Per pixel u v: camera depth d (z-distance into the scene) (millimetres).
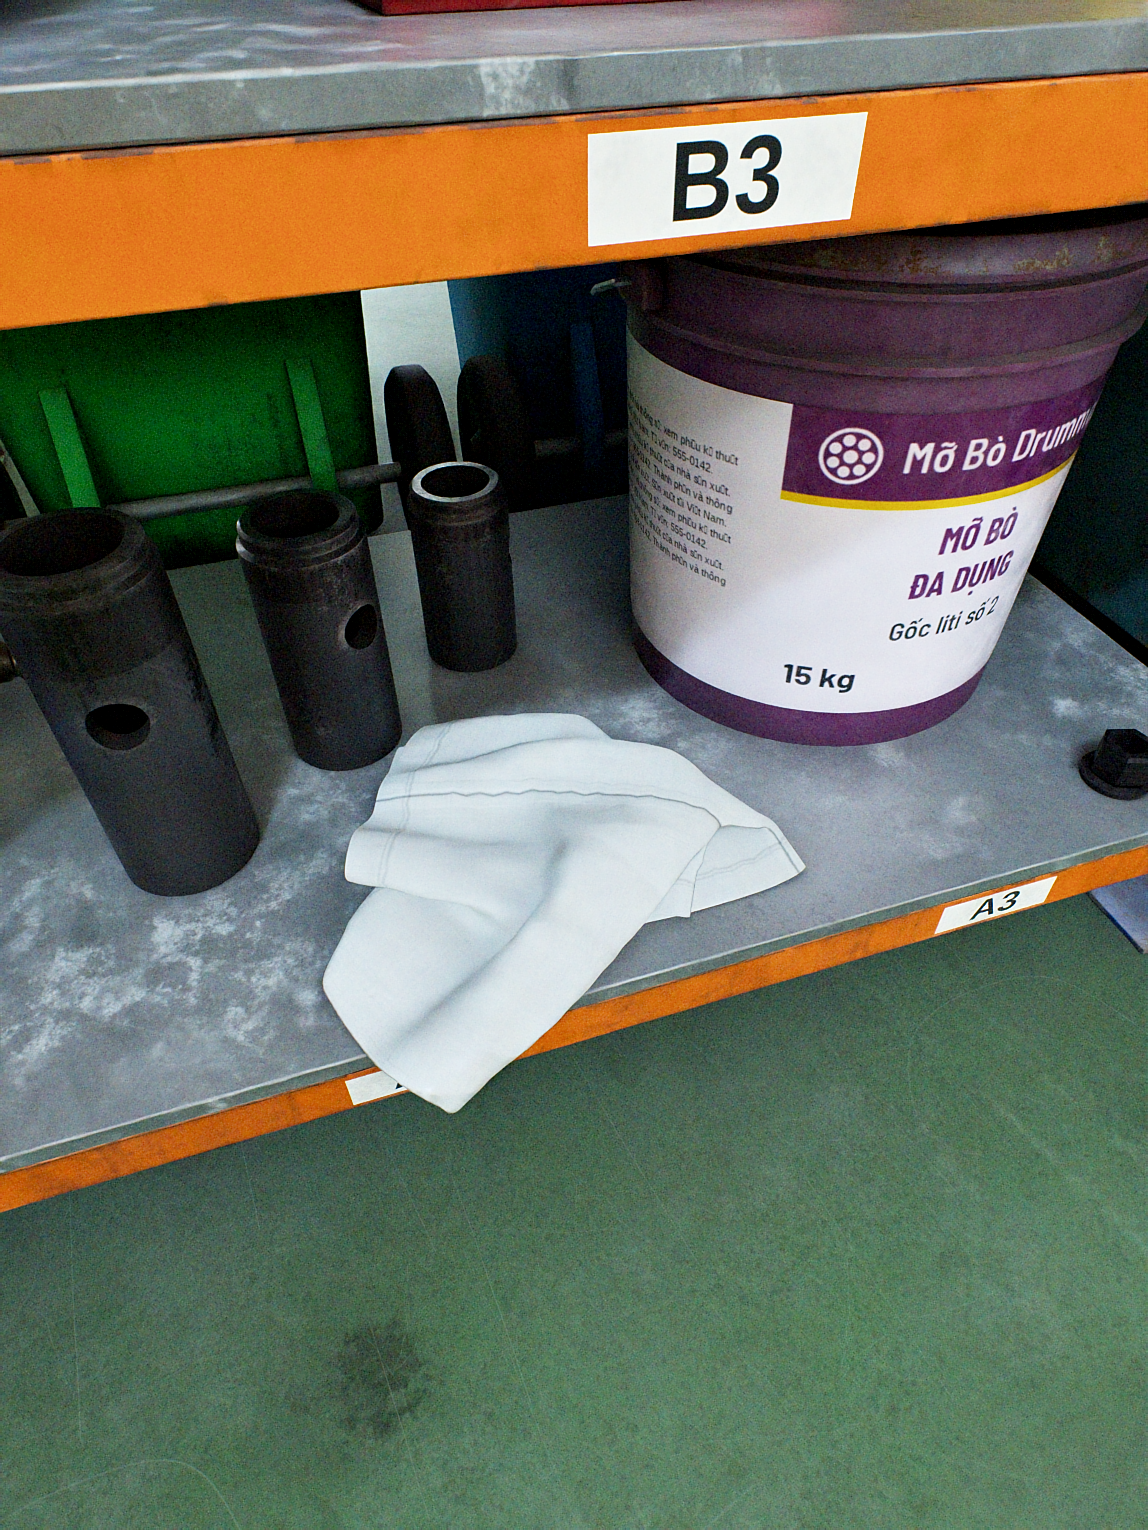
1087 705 632
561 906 468
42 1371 479
